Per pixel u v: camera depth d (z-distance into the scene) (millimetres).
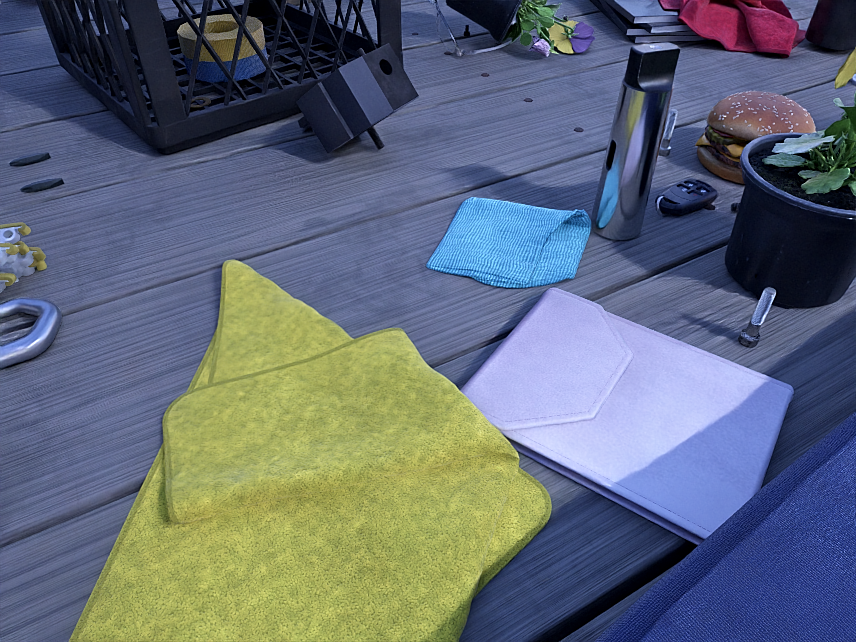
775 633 214
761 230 464
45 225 572
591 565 333
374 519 342
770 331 467
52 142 695
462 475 364
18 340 437
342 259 533
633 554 337
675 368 422
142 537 341
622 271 521
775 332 466
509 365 419
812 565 230
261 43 793
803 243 445
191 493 347
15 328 474
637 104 477
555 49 909
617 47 916
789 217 437
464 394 401
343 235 560
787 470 285
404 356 421
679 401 401
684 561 253
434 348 454
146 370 438
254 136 704
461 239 543
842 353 449
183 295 498
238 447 380
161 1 1085
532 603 318
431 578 315
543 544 342
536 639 307
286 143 691
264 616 310
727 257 515
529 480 369
